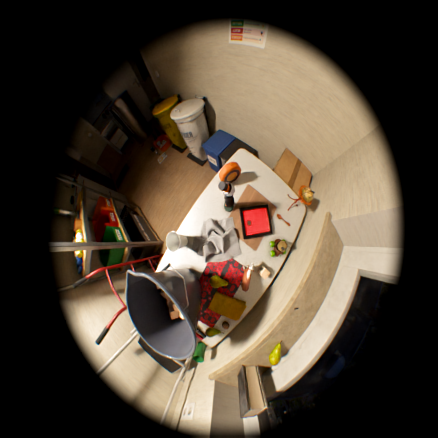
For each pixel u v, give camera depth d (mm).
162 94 655
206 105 689
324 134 294
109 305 303
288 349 229
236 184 481
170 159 1316
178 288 234
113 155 1181
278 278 459
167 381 216
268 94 344
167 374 259
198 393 166
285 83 220
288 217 464
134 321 172
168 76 389
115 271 537
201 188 1255
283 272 450
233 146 852
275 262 446
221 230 441
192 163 1294
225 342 416
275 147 707
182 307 181
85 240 208
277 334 242
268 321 315
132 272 182
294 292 301
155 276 213
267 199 470
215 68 294
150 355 294
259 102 434
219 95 526
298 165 579
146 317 224
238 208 467
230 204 389
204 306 430
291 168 575
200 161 1258
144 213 1244
